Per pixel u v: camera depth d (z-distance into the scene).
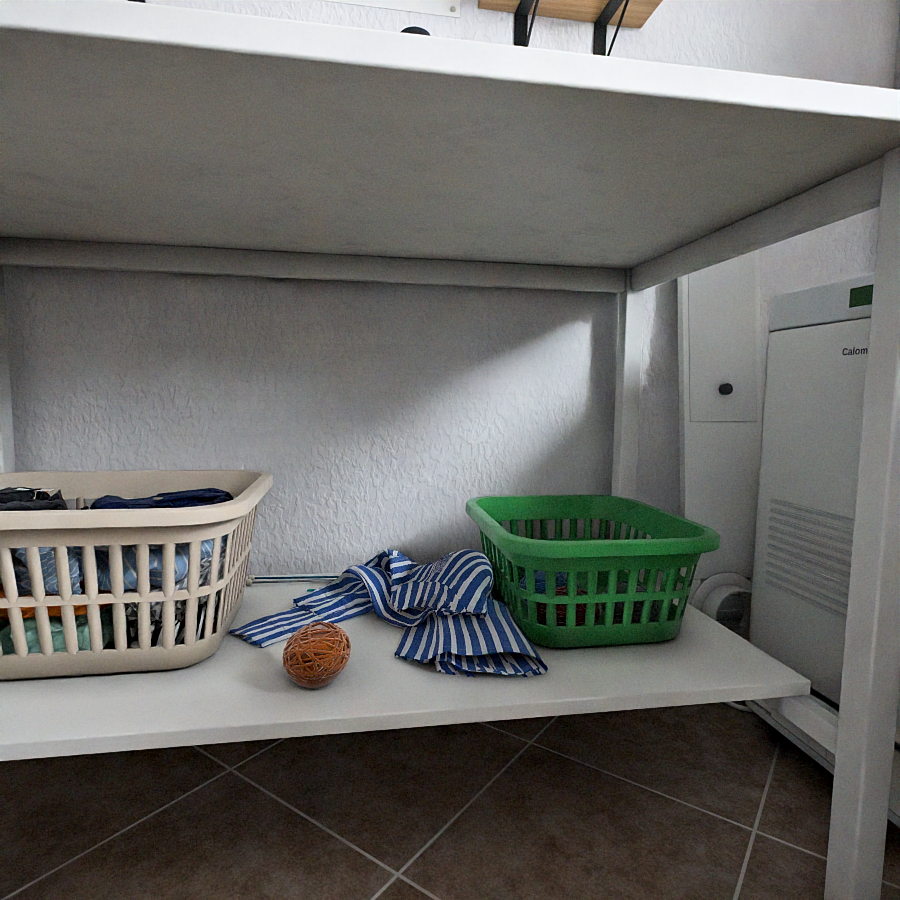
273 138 0.542
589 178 0.632
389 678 0.678
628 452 1.105
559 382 1.140
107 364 1.003
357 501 1.097
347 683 0.665
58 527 0.604
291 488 1.075
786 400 0.870
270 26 0.405
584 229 0.826
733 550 1.115
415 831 0.738
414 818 0.760
